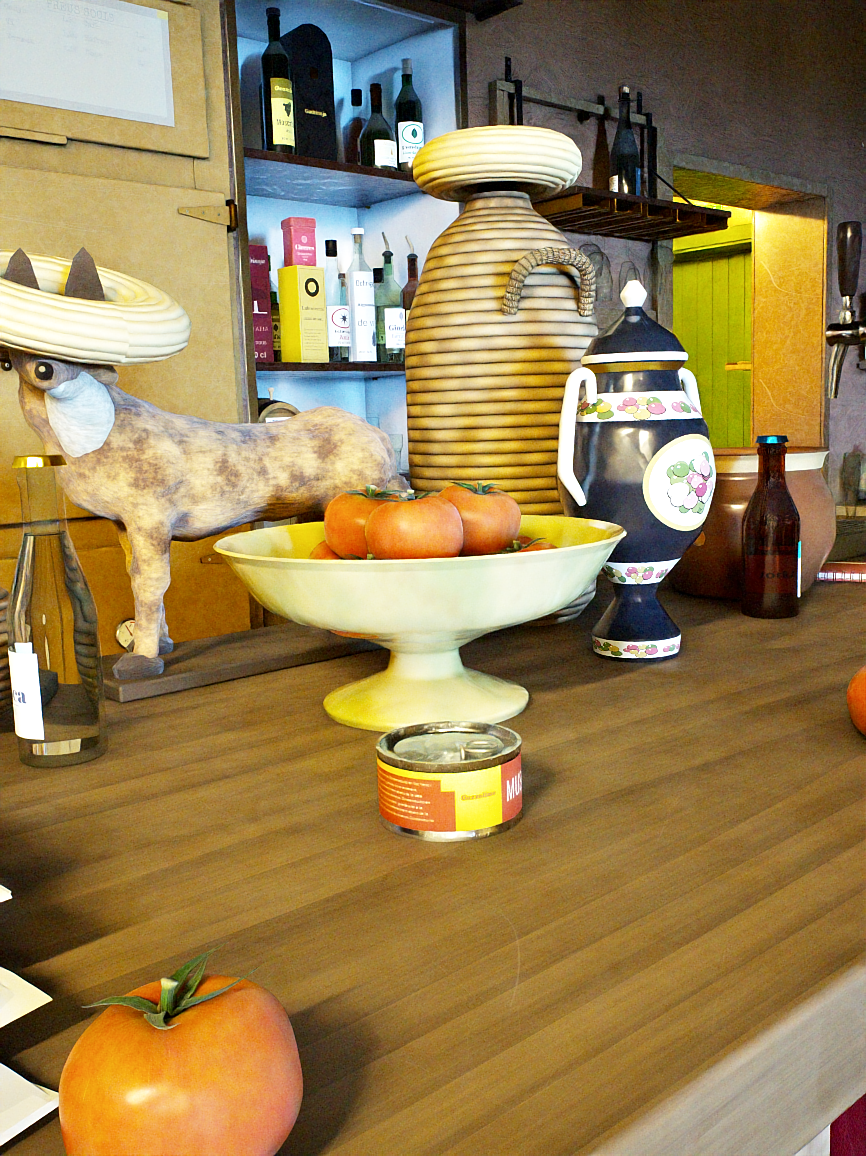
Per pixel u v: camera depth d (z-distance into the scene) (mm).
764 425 4340
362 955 431
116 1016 301
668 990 397
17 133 2062
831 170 4059
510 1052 362
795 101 3863
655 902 469
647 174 3362
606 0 3173
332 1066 358
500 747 573
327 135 2724
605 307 3287
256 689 866
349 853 533
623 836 542
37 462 666
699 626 1057
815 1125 394
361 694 777
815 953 421
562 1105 334
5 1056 370
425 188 1084
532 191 1108
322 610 687
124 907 481
